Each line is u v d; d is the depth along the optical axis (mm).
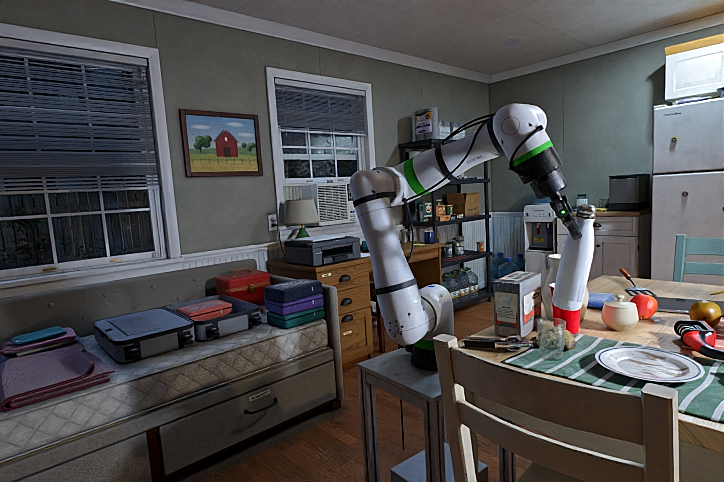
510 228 4994
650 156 3899
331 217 3389
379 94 3842
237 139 2962
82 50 2350
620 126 4046
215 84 2853
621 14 3308
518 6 3040
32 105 2237
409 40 3596
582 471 643
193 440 1880
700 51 3314
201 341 2102
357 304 2955
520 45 3904
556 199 1041
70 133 2351
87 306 2339
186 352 1960
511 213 4943
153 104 2598
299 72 3262
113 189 2491
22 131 2216
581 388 609
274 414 2147
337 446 2079
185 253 2774
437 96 4378
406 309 1208
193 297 2720
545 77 4499
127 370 1787
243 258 3037
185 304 2488
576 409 621
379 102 3847
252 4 2754
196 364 1890
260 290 2724
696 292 1589
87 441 1612
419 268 3734
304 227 3429
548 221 4243
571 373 980
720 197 2964
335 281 2817
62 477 1565
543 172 1030
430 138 3868
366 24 3197
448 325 1370
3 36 2129
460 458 842
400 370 1383
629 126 3992
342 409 2432
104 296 2388
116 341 1831
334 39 3418
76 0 2327
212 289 2800
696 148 3028
